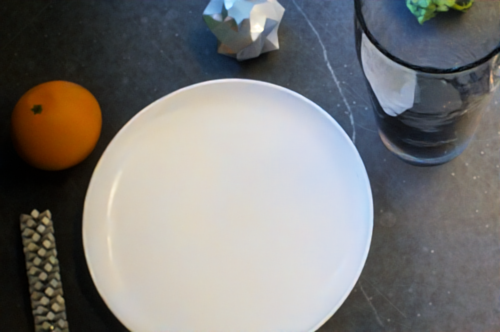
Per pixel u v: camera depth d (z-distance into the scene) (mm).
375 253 567
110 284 549
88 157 584
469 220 573
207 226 565
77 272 563
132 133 575
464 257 567
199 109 585
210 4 592
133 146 576
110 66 602
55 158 548
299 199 570
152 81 599
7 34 609
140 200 570
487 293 560
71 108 545
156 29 610
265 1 583
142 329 539
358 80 600
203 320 549
